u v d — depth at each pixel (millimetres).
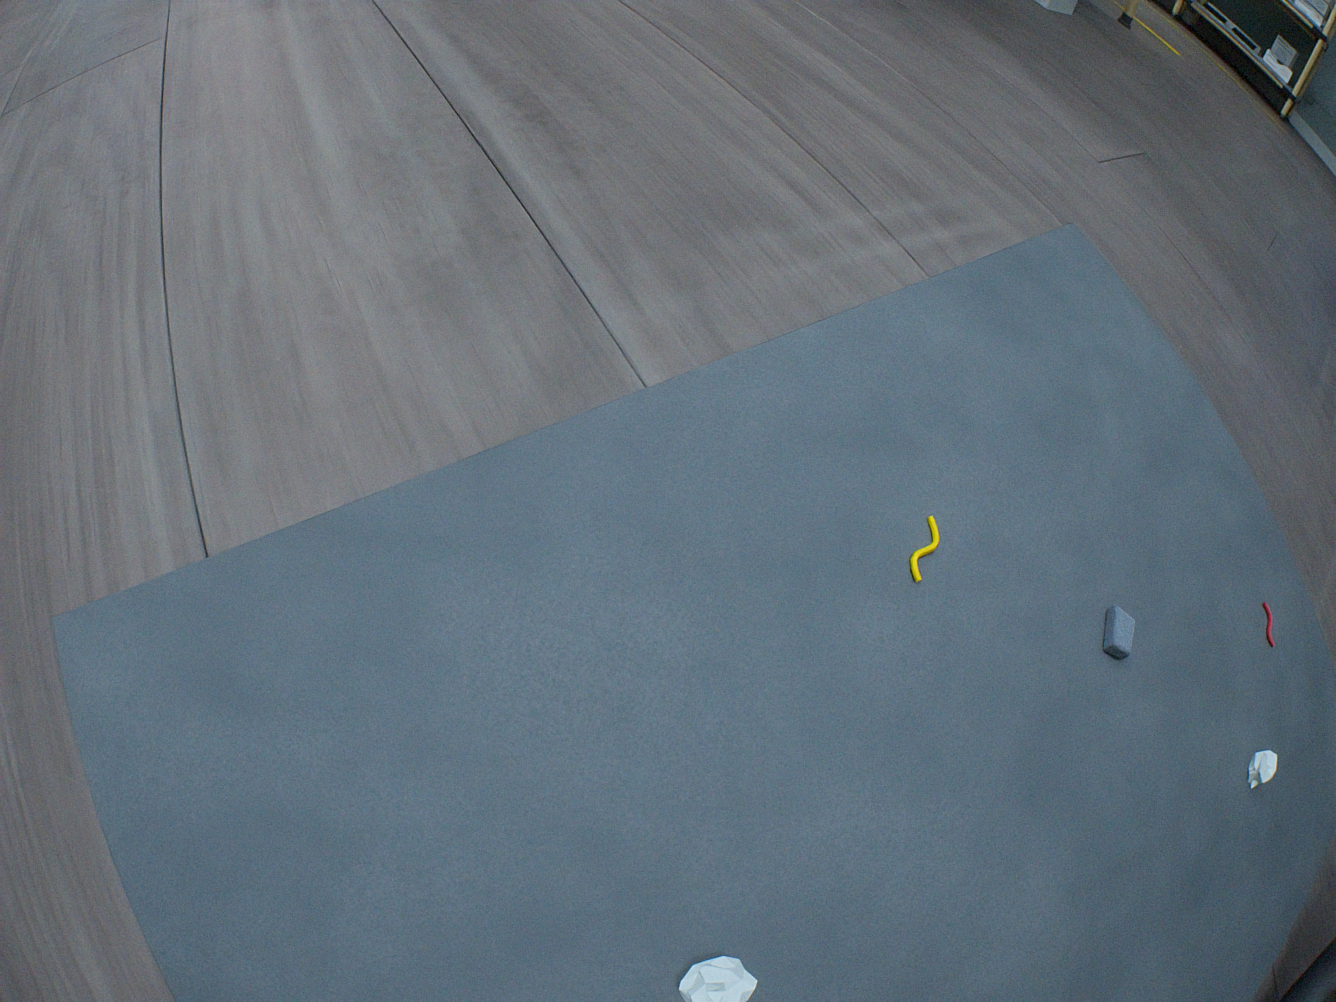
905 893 166
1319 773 145
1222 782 165
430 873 172
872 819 183
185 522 232
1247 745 172
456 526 236
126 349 274
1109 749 187
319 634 211
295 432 257
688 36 454
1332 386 343
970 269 329
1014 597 227
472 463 249
